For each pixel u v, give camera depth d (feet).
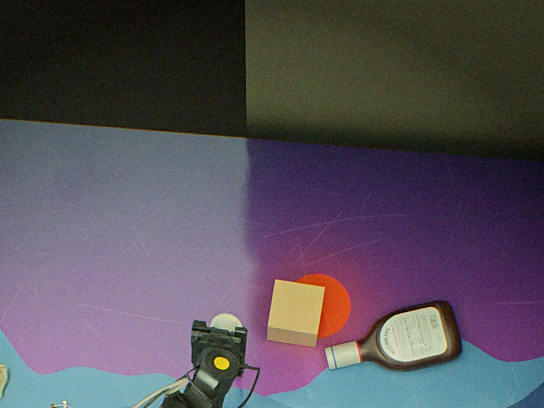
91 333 8.335
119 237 8.466
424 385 8.239
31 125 8.635
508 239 8.431
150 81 11.616
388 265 8.405
